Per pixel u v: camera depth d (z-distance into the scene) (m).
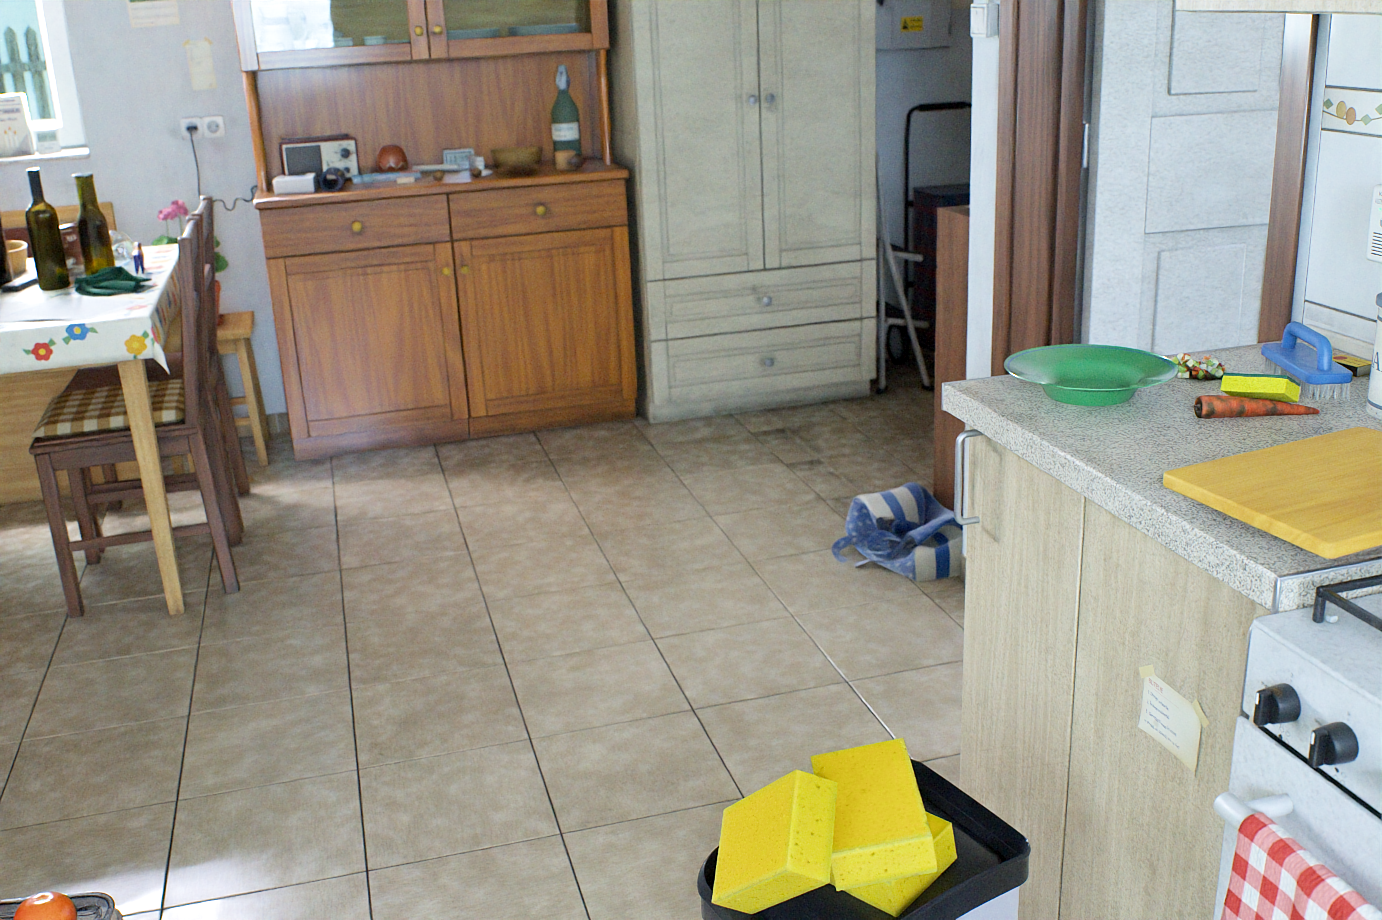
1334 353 1.876
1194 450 1.520
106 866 2.286
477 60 4.424
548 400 4.431
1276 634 1.150
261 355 4.543
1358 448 1.384
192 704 2.823
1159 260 2.828
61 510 3.175
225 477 3.604
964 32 4.868
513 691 2.826
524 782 2.490
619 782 2.477
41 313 3.055
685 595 3.236
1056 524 1.649
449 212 4.169
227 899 2.189
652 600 3.217
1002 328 2.856
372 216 4.096
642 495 3.895
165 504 3.166
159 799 2.481
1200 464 1.367
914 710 2.675
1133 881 1.576
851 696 2.740
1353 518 1.213
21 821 2.425
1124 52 2.660
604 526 3.680
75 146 4.322
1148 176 2.756
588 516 3.756
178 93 4.220
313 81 4.305
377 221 4.105
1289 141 1.928
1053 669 1.703
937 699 2.711
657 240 4.282
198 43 4.189
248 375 4.203
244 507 3.945
